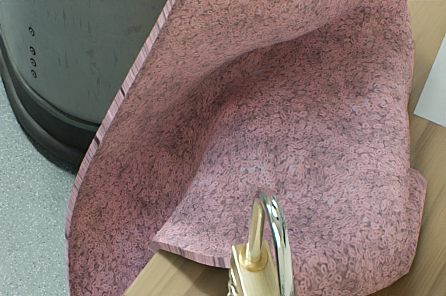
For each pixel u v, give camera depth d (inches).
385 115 19.97
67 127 45.35
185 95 21.40
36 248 44.72
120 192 22.24
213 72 21.52
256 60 21.86
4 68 48.18
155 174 22.45
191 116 22.30
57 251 44.67
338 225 18.58
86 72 42.85
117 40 41.40
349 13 21.56
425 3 22.80
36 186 46.27
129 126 20.31
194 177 20.45
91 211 22.01
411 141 20.97
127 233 22.66
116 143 20.63
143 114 20.23
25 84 45.76
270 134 19.91
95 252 22.55
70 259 22.36
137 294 19.14
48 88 44.62
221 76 22.12
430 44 22.23
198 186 20.01
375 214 18.59
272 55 21.73
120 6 40.19
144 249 22.68
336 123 19.90
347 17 21.58
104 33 41.18
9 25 44.97
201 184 20.00
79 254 22.40
